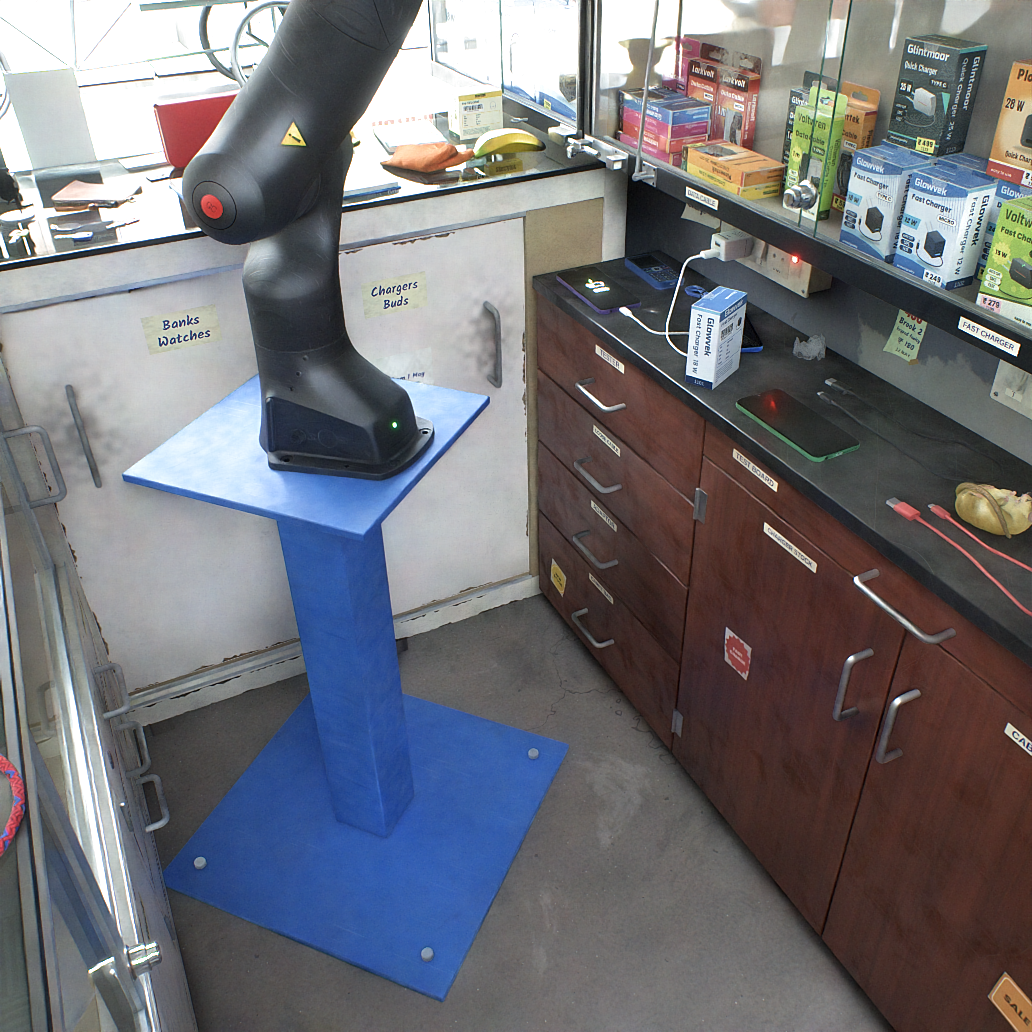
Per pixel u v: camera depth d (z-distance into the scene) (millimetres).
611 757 1804
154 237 1390
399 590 1945
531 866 1621
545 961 1487
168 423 1577
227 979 1474
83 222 1448
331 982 1467
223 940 1526
